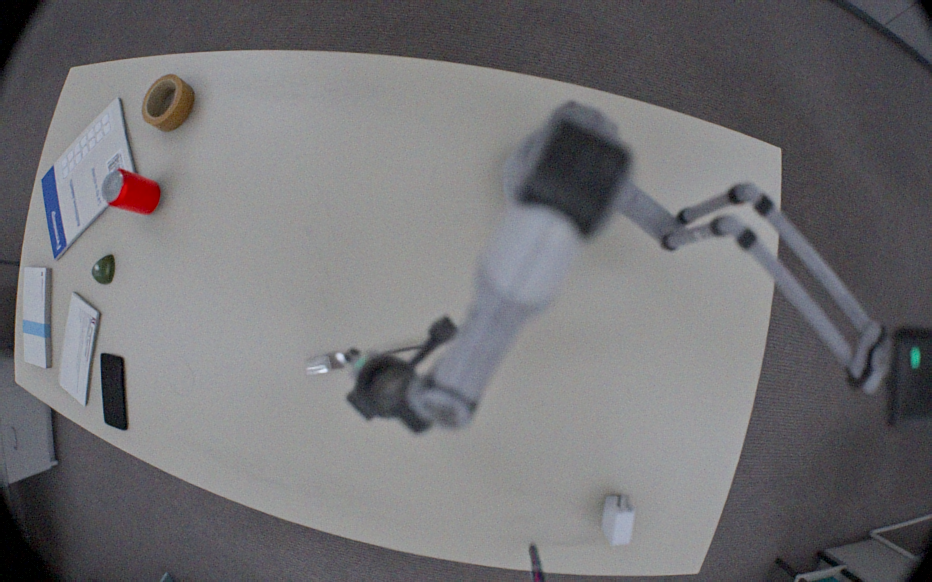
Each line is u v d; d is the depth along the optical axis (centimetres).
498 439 68.3
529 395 68.5
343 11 146.6
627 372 68.7
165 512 139.8
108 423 67.2
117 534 138.9
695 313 69.0
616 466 68.1
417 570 139.7
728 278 69.2
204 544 139.4
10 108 146.4
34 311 66.7
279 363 68.6
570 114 33.9
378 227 69.4
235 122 70.0
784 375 142.1
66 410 68.0
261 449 68.1
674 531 67.7
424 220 69.4
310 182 69.6
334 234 69.3
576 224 26.4
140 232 69.4
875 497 139.8
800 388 141.9
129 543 138.9
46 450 130.4
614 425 68.4
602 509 67.9
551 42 146.1
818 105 145.9
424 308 69.0
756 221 69.5
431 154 69.8
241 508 140.2
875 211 144.4
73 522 138.7
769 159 69.9
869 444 140.9
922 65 147.9
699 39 146.5
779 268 39.6
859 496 140.0
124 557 138.5
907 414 24.4
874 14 134.5
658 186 69.7
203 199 69.6
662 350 68.8
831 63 146.8
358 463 68.1
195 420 68.2
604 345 68.8
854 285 143.3
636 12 146.7
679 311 69.0
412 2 146.7
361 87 70.2
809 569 138.8
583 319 68.9
